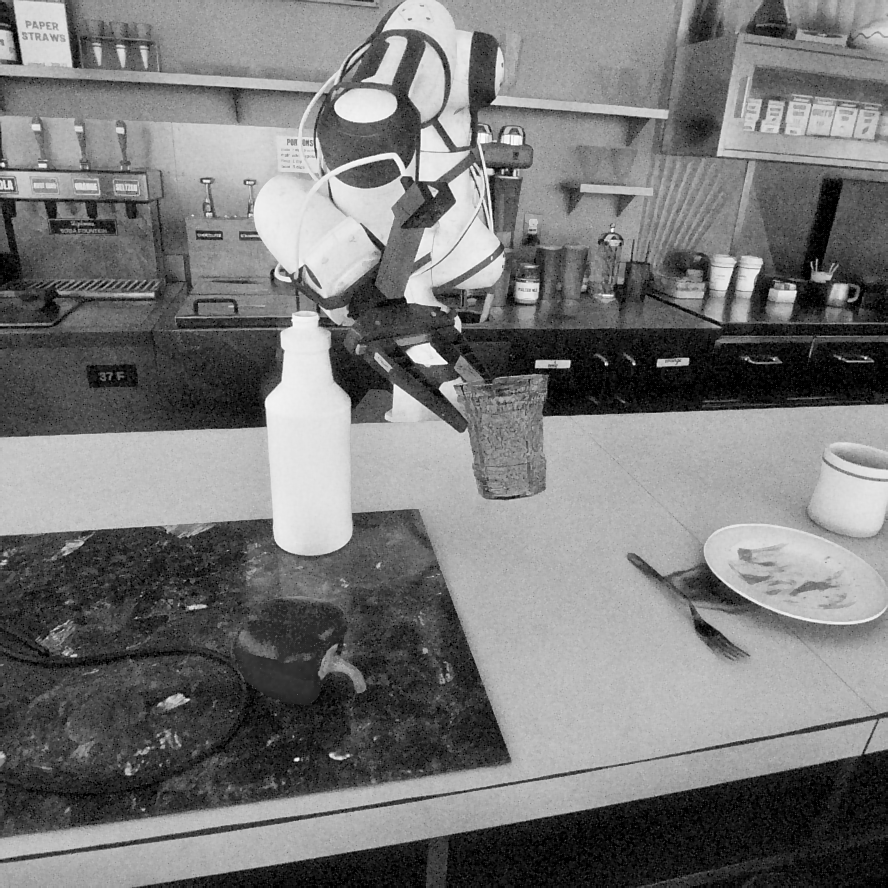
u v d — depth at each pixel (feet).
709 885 3.437
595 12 7.252
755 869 3.463
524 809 1.577
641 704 1.772
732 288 8.669
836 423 3.871
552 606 2.146
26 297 5.528
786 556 2.438
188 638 1.900
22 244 6.540
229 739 1.583
